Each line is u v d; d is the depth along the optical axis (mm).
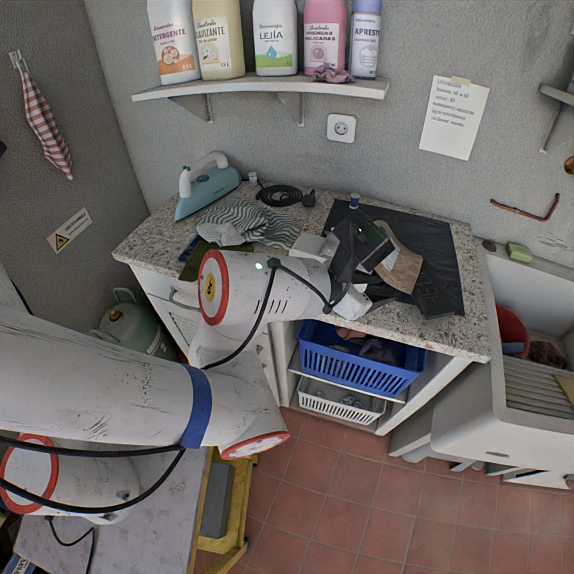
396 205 828
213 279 272
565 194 557
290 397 1228
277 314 298
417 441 834
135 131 957
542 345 756
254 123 800
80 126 791
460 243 702
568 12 283
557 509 774
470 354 484
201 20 449
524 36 362
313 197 794
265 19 446
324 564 803
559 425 383
